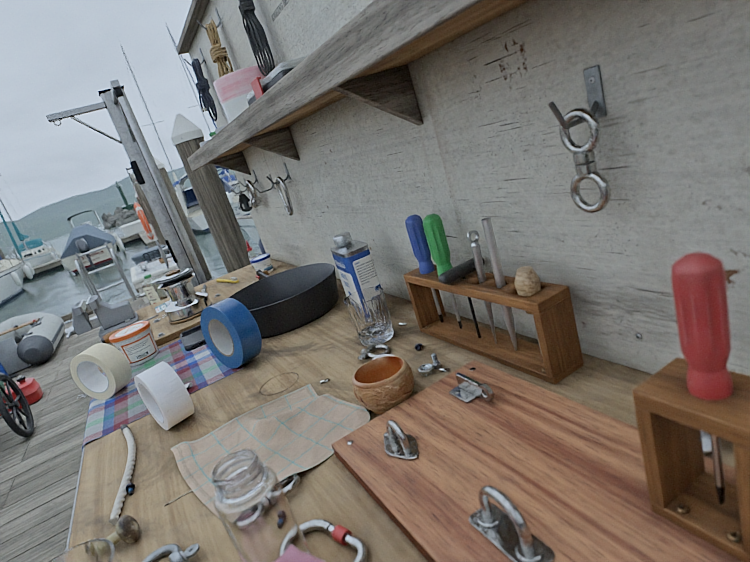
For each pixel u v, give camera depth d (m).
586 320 0.631
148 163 1.998
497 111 0.617
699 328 0.305
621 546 0.368
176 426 0.833
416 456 0.534
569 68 0.506
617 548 0.368
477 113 0.649
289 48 1.068
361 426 0.628
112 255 7.171
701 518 0.359
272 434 0.701
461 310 0.890
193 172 3.924
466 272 0.736
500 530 0.411
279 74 0.820
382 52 0.503
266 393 0.847
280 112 0.823
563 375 0.619
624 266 0.547
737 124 0.397
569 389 0.597
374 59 0.521
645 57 0.437
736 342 0.471
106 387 1.072
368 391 0.646
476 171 0.698
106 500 0.682
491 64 0.594
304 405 0.743
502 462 0.490
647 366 0.576
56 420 3.613
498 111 0.615
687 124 0.430
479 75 0.618
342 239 1.000
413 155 0.820
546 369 0.616
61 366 5.034
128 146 2.228
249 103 1.021
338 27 0.860
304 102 0.722
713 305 0.299
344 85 0.693
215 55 1.373
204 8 1.451
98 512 0.660
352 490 0.546
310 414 0.728
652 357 0.564
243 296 1.301
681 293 0.305
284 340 1.069
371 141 0.923
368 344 0.870
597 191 0.537
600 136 0.474
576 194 0.520
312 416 0.722
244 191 1.900
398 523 0.467
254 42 1.120
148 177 2.277
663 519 0.378
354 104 0.922
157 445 0.789
